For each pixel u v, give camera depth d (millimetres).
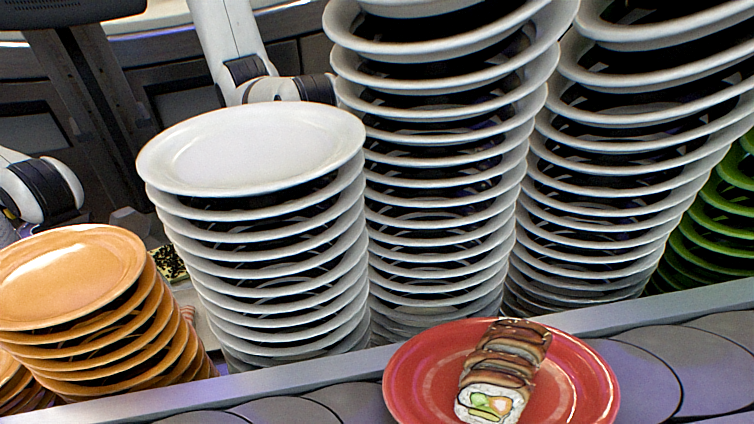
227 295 447
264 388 404
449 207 419
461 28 312
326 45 1500
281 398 401
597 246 460
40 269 422
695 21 337
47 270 420
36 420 410
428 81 319
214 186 324
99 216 1863
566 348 366
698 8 425
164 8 1427
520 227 523
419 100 344
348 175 330
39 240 435
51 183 513
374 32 335
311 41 1486
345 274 424
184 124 366
